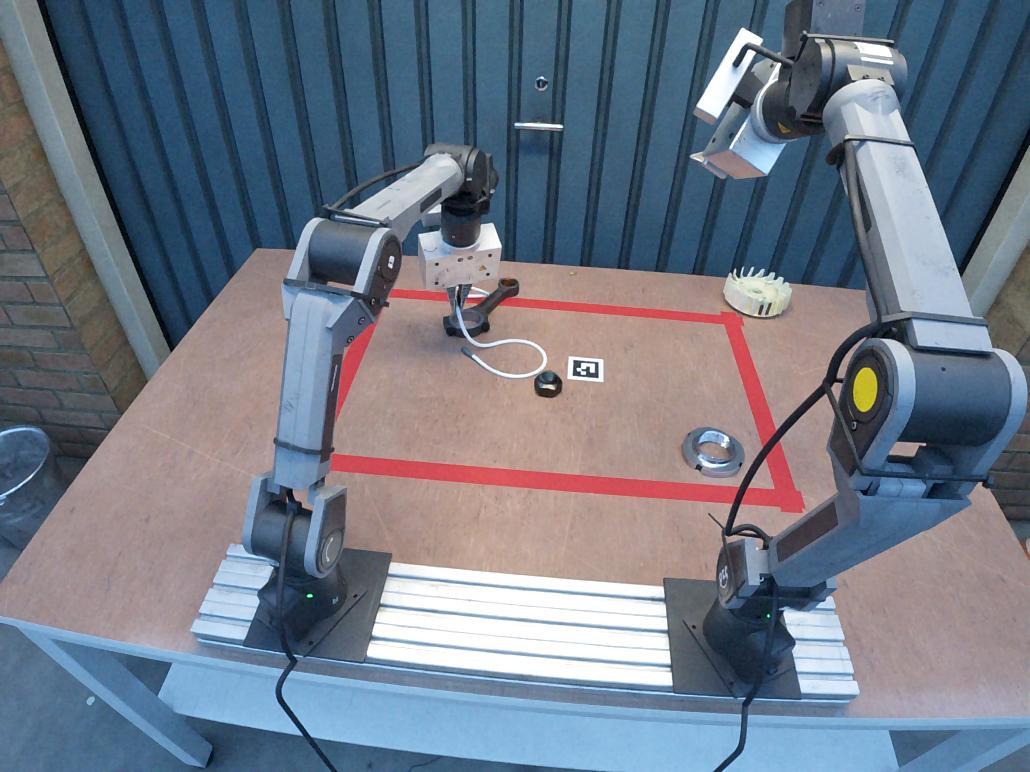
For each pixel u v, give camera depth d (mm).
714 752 995
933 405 303
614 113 1202
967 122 1135
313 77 1188
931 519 339
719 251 1396
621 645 633
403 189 637
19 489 1360
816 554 420
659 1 1062
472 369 1038
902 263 337
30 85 1132
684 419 956
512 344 1093
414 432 922
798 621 653
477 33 1115
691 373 1043
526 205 1356
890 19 1027
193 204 1402
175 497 813
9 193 1152
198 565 734
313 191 1373
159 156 1325
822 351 1102
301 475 541
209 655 647
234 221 1429
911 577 739
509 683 629
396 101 1214
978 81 1078
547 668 613
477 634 641
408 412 954
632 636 641
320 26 1119
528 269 1294
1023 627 679
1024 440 1427
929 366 306
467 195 786
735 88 551
